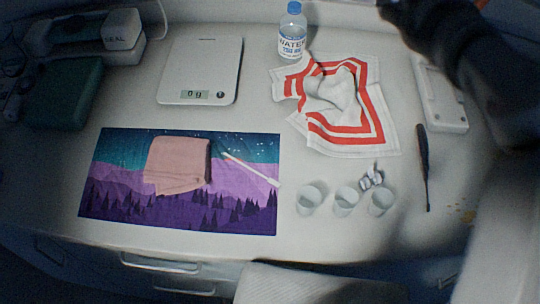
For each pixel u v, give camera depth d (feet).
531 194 0.442
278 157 2.365
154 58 2.843
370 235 2.093
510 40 2.879
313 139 2.337
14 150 2.357
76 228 2.062
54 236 2.070
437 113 2.467
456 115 2.464
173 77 2.648
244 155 2.369
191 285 3.116
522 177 0.478
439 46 0.778
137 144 2.401
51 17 2.915
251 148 2.398
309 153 2.388
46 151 2.359
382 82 2.737
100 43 2.729
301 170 2.321
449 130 2.463
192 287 3.196
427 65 2.682
